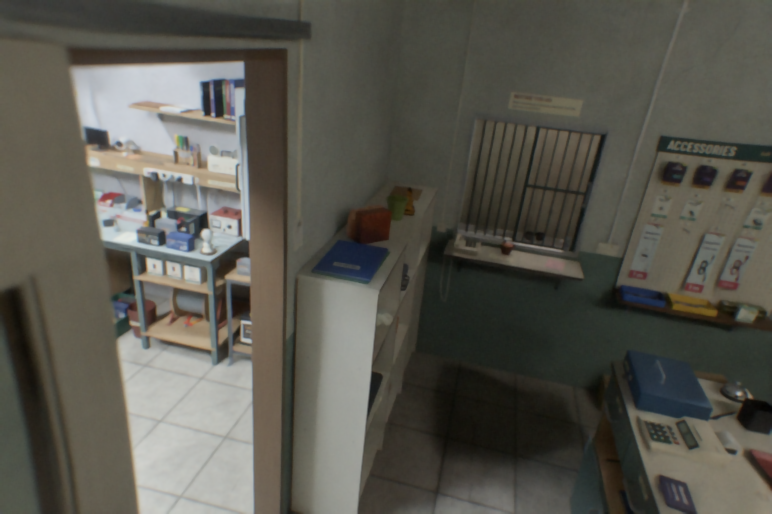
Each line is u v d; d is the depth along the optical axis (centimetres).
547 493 268.4
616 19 267.0
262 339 193.5
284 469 225.4
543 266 307.1
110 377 95.5
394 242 231.2
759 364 320.3
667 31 264.4
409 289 296.9
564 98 286.1
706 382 214.7
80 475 93.7
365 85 239.9
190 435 280.1
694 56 266.0
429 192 311.7
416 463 277.2
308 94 174.6
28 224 73.5
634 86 276.6
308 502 239.1
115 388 97.5
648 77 273.6
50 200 76.1
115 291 385.1
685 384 197.5
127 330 361.4
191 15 98.5
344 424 215.6
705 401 189.0
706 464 171.7
